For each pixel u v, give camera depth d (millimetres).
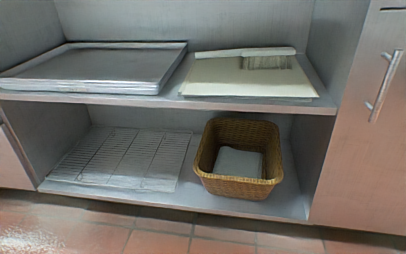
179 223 836
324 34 629
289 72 656
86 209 902
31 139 812
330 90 565
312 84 617
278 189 791
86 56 835
